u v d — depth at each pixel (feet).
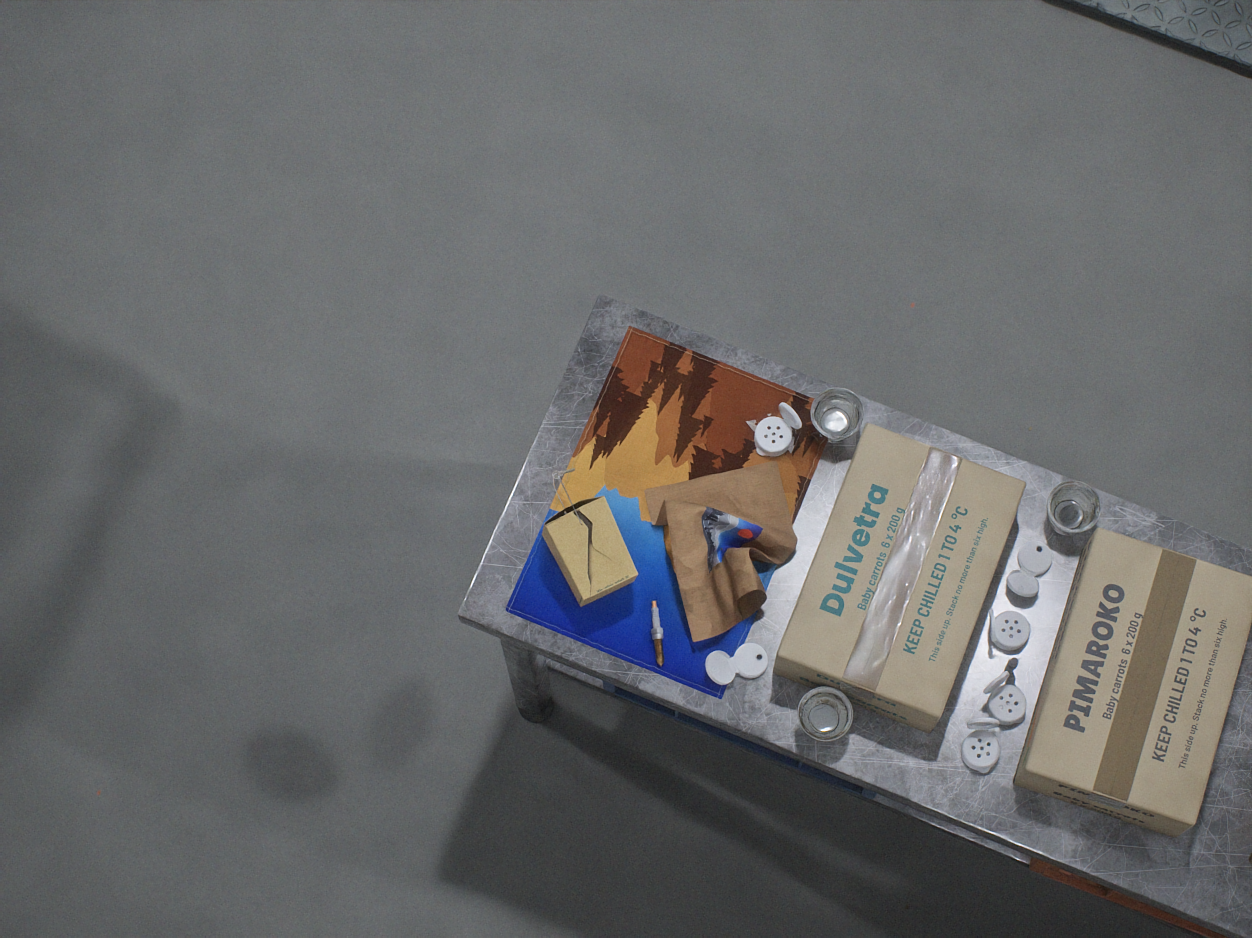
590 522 10.220
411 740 12.801
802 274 13.439
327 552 13.054
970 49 13.770
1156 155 13.608
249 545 13.065
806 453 10.660
